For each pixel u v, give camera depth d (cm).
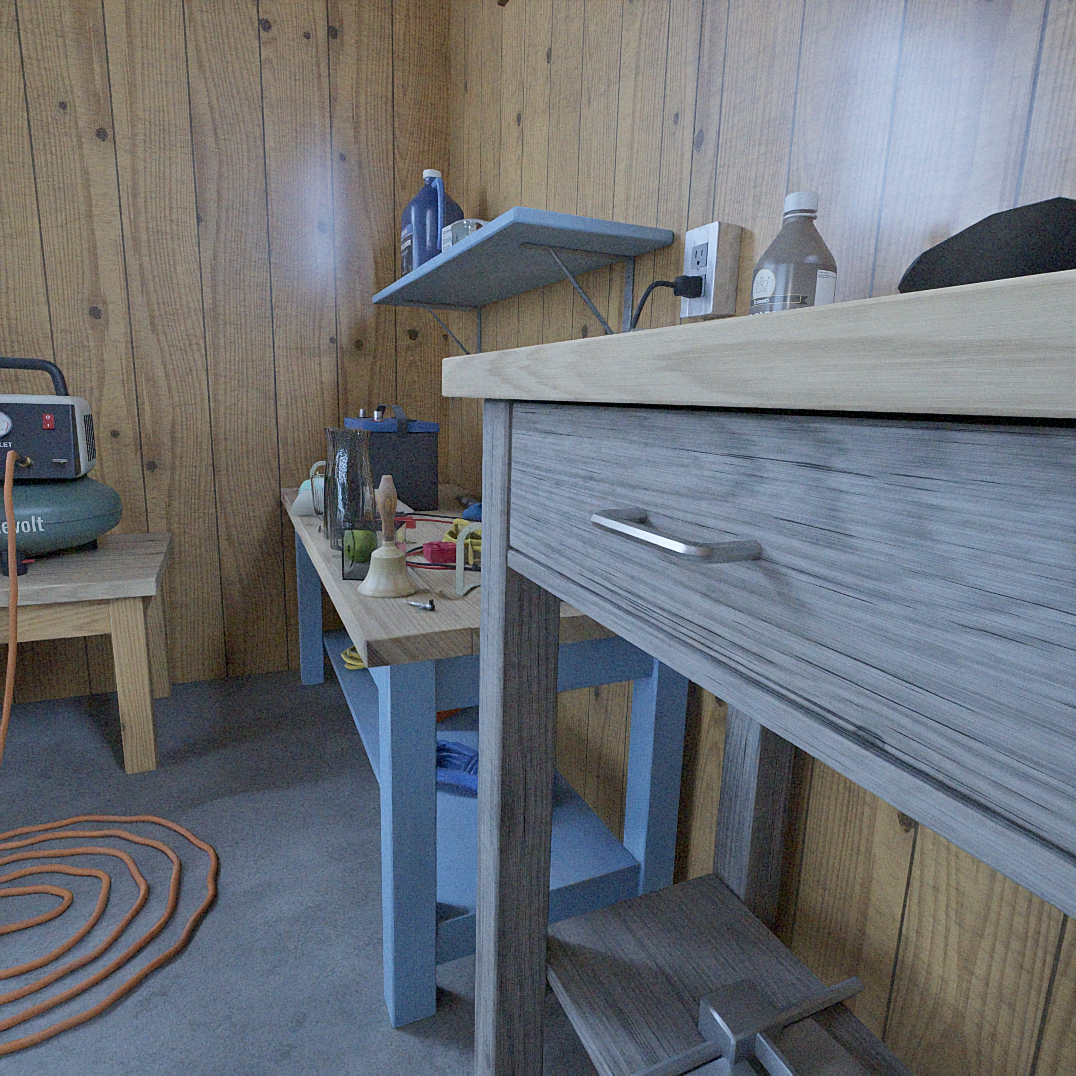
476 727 144.5
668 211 103.5
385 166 190.3
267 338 186.5
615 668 94.7
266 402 189.5
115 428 176.0
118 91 162.9
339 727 171.7
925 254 28.8
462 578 92.1
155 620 180.3
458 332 198.6
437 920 91.0
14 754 154.4
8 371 164.6
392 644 76.5
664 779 101.5
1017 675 21.2
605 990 69.2
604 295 122.1
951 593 23.0
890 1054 63.3
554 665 64.7
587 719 137.3
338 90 181.9
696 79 95.9
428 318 203.3
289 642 205.0
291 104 178.0
